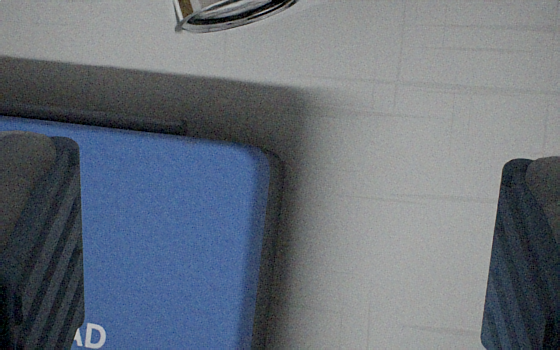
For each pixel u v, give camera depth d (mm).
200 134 251
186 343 232
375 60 240
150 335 234
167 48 253
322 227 243
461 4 234
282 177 243
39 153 127
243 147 229
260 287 238
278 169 241
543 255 116
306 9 244
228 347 229
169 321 233
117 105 256
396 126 238
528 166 131
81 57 259
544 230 120
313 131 243
